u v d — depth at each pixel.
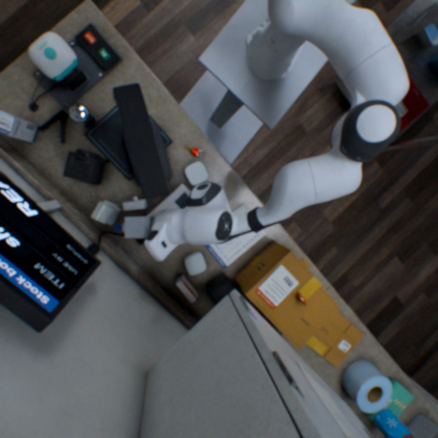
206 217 0.576
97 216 0.793
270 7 0.552
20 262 0.363
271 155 1.895
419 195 2.186
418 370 2.465
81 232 0.785
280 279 0.862
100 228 0.881
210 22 1.691
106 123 0.837
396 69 0.517
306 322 0.905
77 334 0.458
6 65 1.517
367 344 1.163
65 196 0.839
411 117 1.734
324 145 1.961
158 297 0.860
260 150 1.874
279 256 0.878
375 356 1.182
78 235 0.754
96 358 0.451
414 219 2.210
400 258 2.240
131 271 0.831
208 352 0.440
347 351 1.139
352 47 0.528
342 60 0.552
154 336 0.672
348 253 2.134
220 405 0.336
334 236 2.087
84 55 0.794
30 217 0.470
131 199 0.886
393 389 1.180
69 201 0.835
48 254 0.431
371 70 0.524
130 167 0.869
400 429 1.085
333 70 1.892
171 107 0.868
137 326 0.641
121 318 0.610
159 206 0.780
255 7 0.860
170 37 1.659
